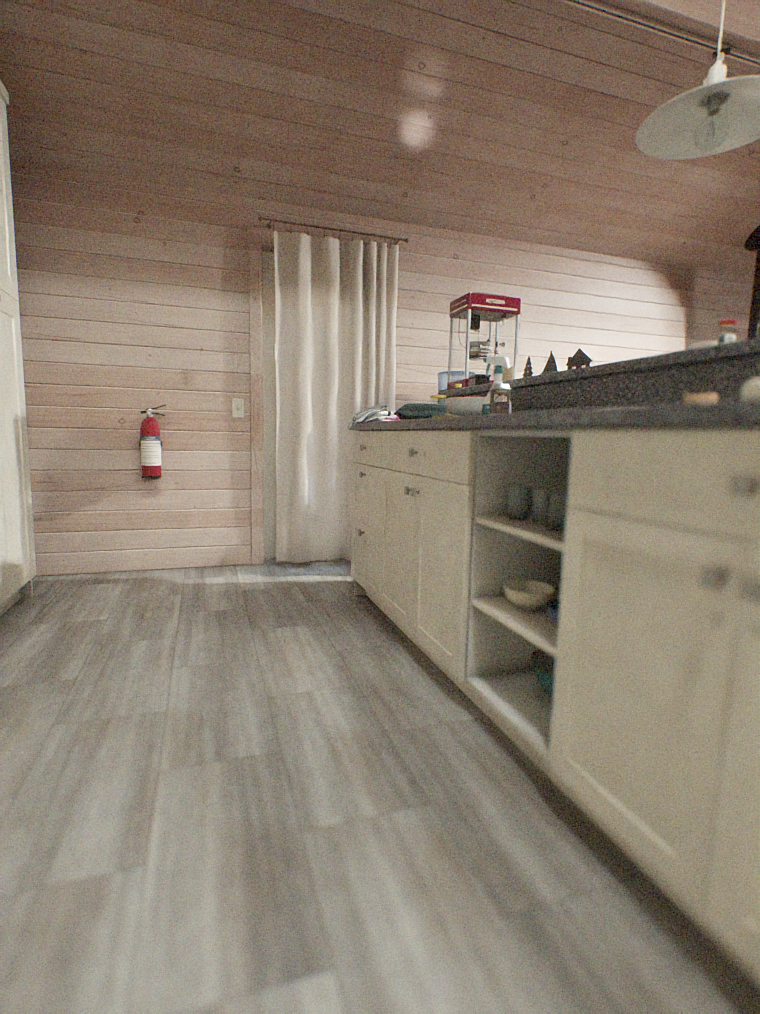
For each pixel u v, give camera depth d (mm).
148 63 2426
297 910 942
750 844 753
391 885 999
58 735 1463
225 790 1254
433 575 1799
